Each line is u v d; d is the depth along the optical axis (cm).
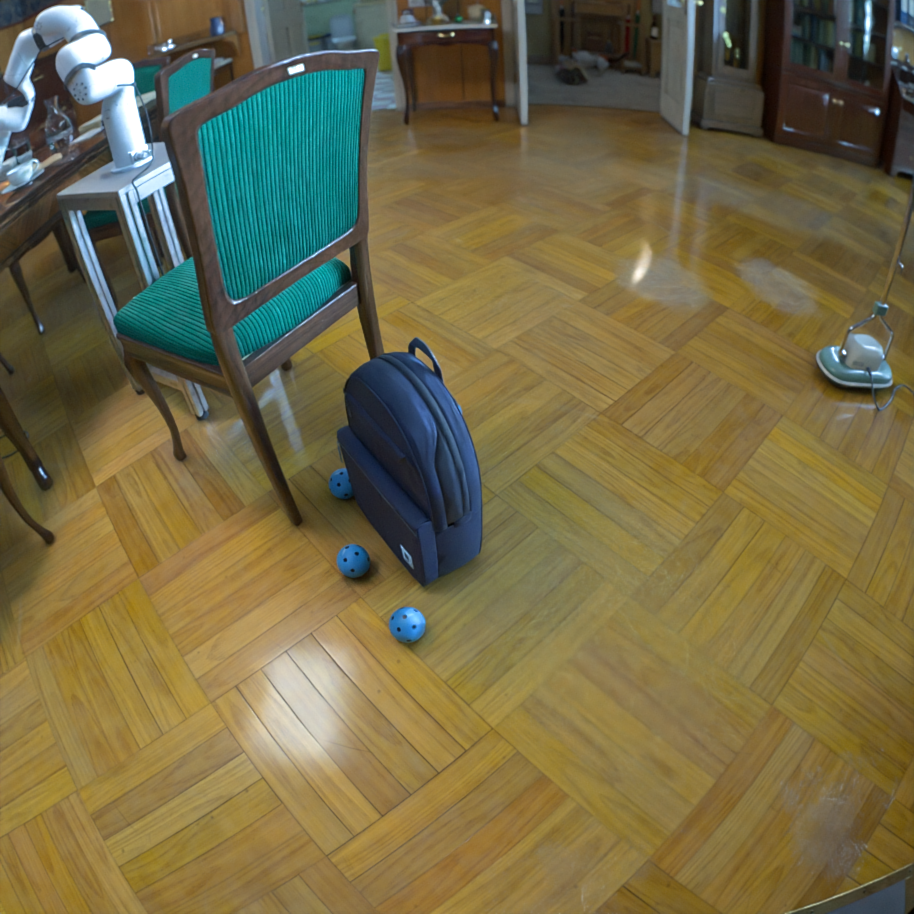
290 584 122.7
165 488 144.1
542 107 390.3
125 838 80.6
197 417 160.8
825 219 248.7
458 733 98.2
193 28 336.3
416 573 118.2
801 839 72.8
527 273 205.4
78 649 110.5
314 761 95.0
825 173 308.8
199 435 157.3
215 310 92.2
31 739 93.1
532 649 109.2
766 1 287.3
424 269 211.4
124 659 109.4
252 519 135.6
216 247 84.8
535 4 486.5
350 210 107.9
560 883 76.3
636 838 80.4
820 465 134.7
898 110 288.9
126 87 108.4
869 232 242.1
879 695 89.3
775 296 192.2
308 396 165.3
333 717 101.3
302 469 145.9
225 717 101.0
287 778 92.5
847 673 94.8
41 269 267.1
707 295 192.3
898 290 199.3
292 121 80.8
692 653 104.7
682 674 101.8
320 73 78.9
